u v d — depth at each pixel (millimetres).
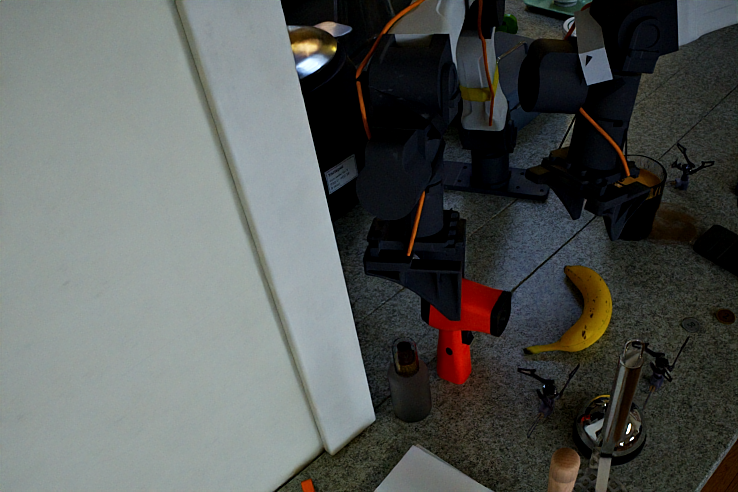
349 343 684
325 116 925
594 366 790
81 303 471
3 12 336
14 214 403
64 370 488
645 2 531
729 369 742
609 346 806
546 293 888
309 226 562
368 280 973
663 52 562
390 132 572
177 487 644
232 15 416
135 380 541
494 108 899
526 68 617
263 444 703
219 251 534
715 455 672
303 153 517
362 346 887
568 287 888
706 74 1210
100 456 555
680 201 964
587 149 645
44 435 504
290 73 470
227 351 597
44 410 493
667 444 695
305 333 629
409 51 573
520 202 1031
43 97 378
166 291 518
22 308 439
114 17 382
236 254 548
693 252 886
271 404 678
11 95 364
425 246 655
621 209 693
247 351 615
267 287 591
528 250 953
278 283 572
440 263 661
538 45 592
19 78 362
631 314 833
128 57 402
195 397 599
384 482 709
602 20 572
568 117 1177
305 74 900
